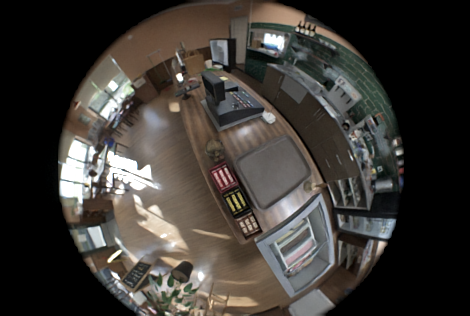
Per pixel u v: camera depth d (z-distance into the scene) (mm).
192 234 1200
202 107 616
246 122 567
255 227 400
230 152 518
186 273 767
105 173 1476
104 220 1024
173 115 1781
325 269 274
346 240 667
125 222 1171
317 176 470
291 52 684
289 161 472
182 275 729
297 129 1462
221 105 467
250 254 1100
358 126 467
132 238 1081
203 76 313
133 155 1577
